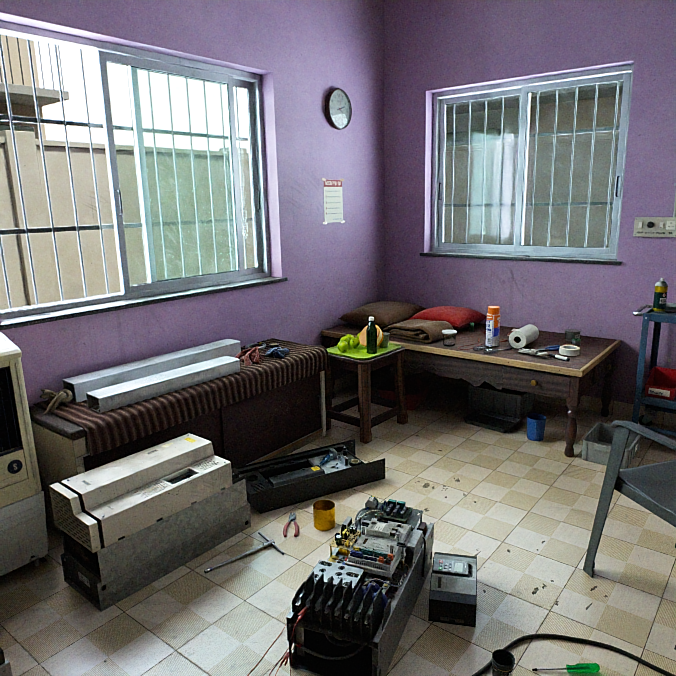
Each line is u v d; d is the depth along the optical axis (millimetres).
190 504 2314
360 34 4095
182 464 2398
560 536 2470
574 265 3794
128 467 2283
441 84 4111
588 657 1812
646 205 3463
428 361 3671
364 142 4295
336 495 2861
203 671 1792
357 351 3545
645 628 1928
